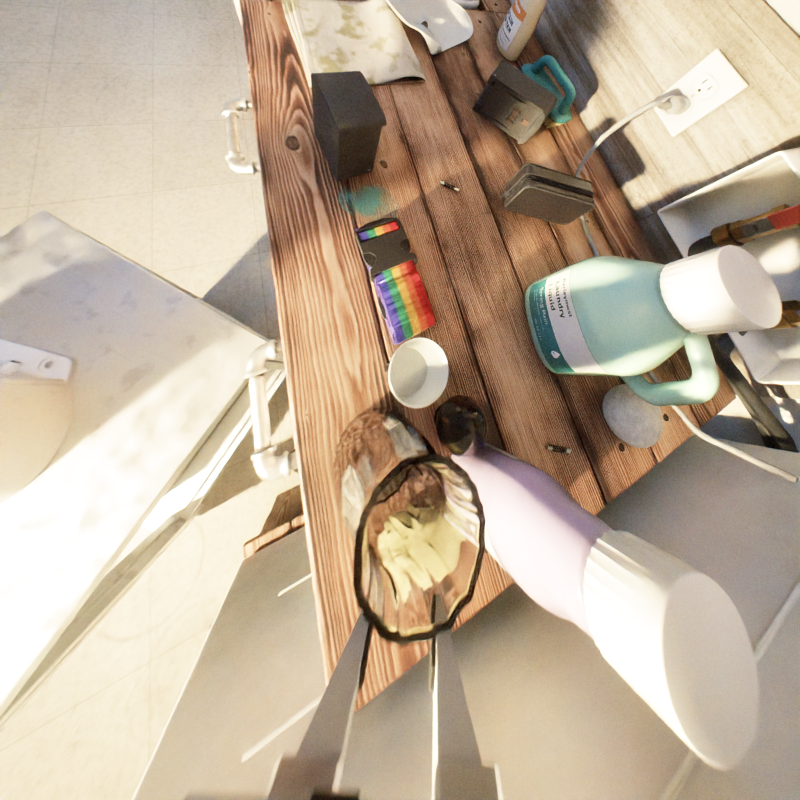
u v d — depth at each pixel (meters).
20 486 0.358
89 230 1.050
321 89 0.355
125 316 0.454
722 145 0.476
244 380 0.468
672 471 0.449
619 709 0.228
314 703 0.308
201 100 1.368
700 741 0.128
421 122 0.541
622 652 0.151
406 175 0.486
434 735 0.123
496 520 0.241
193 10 1.553
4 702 0.308
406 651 0.277
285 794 0.097
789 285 0.428
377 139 0.403
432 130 0.542
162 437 0.414
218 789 0.268
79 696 0.694
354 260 0.406
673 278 0.272
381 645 0.273
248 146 1.348
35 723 0.665
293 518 0.710
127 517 0.377
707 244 0.474
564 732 0.227
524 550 0.218
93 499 0.375
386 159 0.487
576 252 0.528
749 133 0.446
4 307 0.419
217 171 1.263
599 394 0.435
